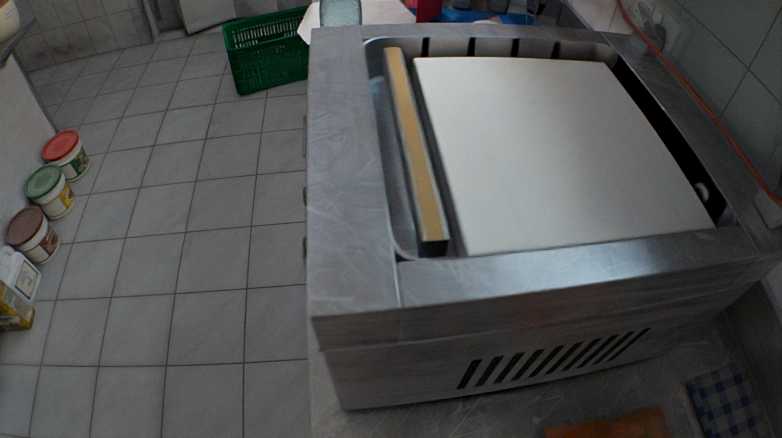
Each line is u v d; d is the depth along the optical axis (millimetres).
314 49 477
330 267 306
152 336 1465
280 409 1351
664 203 388
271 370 1430
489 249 347
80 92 2376
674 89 480
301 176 1964
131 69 2515
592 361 492
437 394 491
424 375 421
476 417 520
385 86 535
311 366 552
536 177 397
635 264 318
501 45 526
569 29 547
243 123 2176
